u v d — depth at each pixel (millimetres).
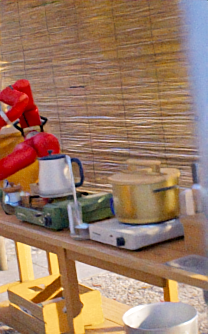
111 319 3049
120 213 2345
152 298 3975
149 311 2695
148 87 2819
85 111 3246
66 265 2574
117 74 2979
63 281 2609
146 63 2802
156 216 2296
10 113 3071
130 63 2891
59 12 3276
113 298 4042
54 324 2902
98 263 2395
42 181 2813
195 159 2662
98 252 2306
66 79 3332
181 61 2624
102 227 2369
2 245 4858
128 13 2840
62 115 3424
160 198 2293
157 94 2782
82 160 3340
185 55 2599
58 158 2797
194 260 2069
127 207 2314
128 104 2956
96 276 4514
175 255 2147
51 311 2891
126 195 2308
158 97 2780
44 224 2646
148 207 2290
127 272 2255
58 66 3370
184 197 2546
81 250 2397
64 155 2821
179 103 2678
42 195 2816
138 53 2836
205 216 450
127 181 2286
